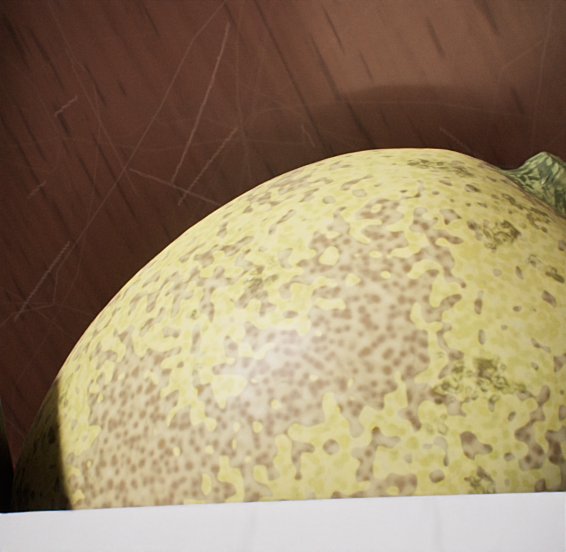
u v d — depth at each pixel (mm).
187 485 152
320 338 151
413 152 172
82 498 161
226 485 150
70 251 215
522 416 150
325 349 150
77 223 214
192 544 98
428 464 147
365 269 154
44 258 216
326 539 98
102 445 161
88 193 213
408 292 152
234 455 150
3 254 216
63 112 210
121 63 208
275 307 154
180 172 211
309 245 158
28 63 209
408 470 147
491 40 204
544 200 172
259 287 157
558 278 159
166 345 160
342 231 158
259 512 101
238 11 205
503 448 149
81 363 171
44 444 170
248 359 153
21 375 221
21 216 215
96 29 207
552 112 205
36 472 170
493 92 205
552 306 156
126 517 102
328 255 157
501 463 149
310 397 149
